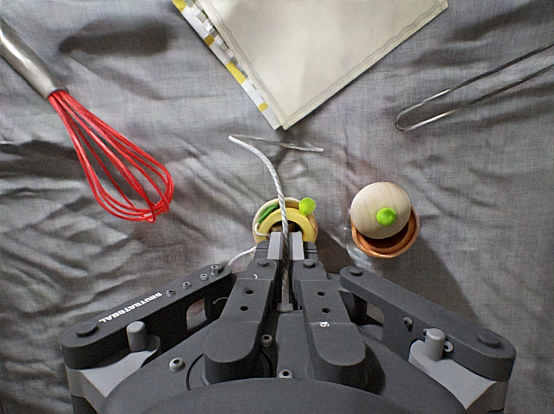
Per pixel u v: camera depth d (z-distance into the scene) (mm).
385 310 112
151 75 301
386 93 297
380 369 83
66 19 279
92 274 362
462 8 277
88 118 284
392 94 297
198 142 313
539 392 379
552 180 313
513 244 332
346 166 316
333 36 282
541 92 293
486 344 90
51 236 351
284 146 313
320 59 287
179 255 350
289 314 104
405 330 106
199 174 325
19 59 278
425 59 288
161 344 108
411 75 292
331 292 105
